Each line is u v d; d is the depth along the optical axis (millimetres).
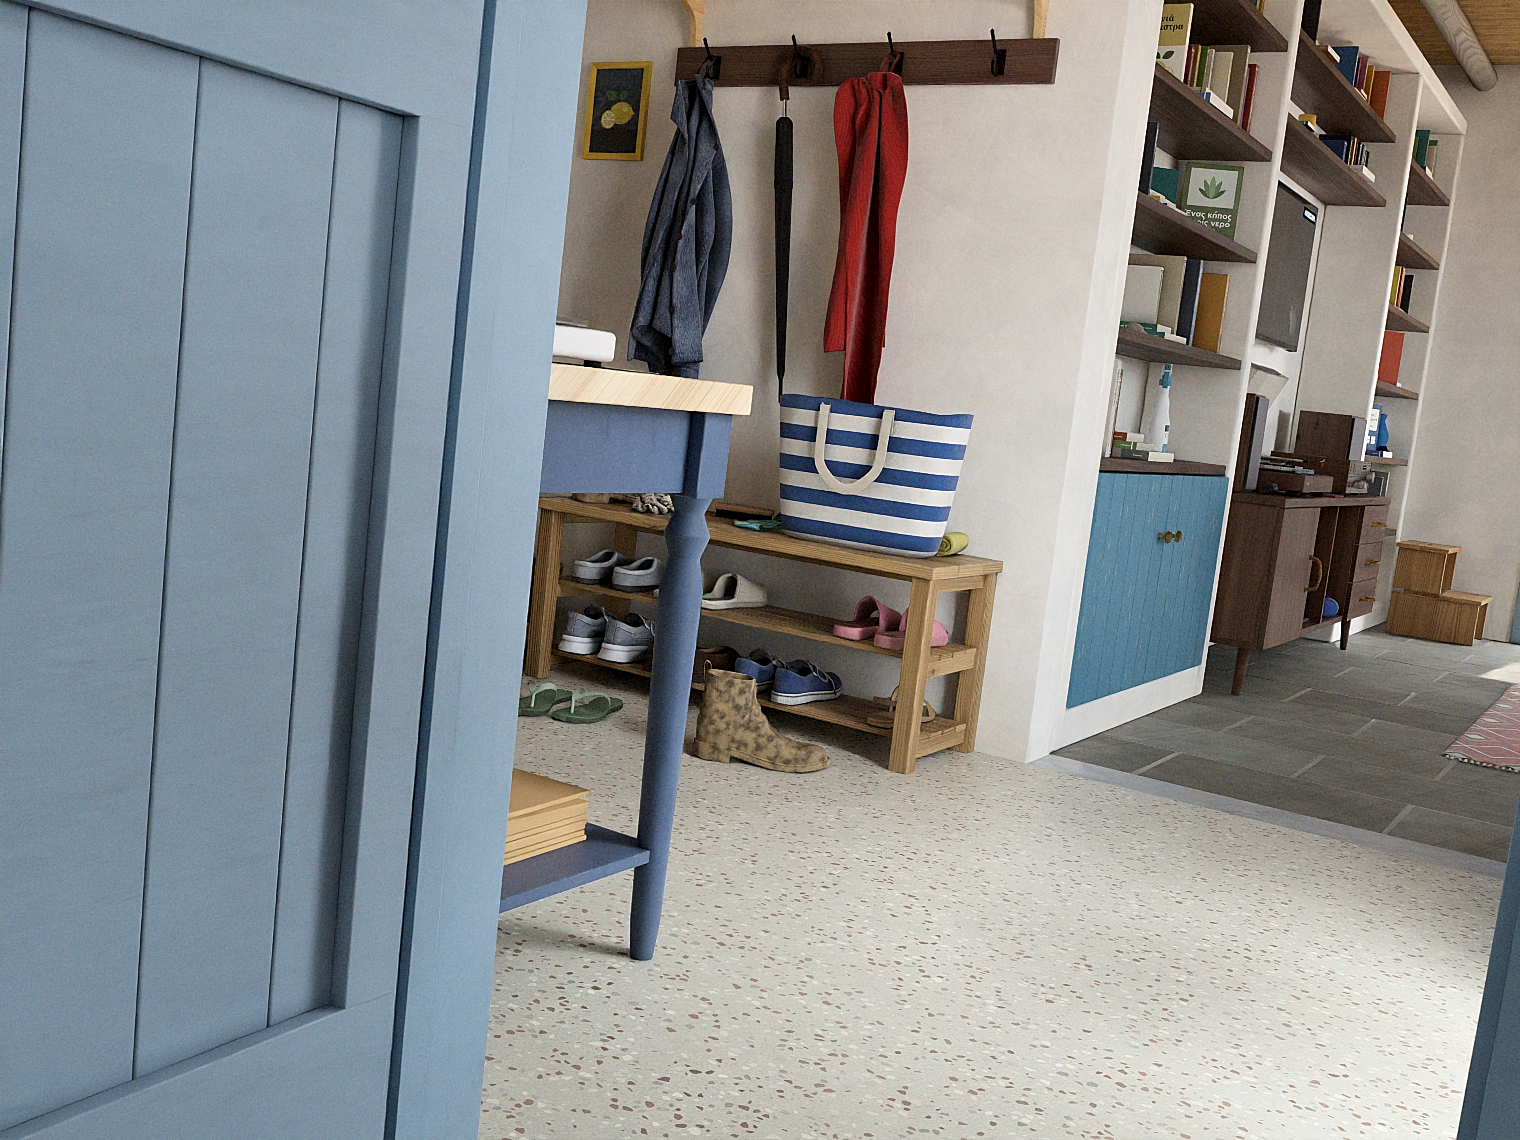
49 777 976
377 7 1087
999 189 3479
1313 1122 1804
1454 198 7105
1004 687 3522
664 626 2005
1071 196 3387
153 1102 1068
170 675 1047
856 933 2269
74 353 944
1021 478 3479
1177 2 4037
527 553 1405
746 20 3831
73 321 940
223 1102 1126
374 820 1221
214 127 1006
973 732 3544
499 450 1351
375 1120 1279
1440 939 2552
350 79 1076
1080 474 3500
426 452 1205
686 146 3781
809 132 3745
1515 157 6987
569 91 1352
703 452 1961
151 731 1040
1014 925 2384
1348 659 5887
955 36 3523
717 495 2004
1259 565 4649
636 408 1862
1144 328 4042
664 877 2063
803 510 3430
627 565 3813
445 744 1333
